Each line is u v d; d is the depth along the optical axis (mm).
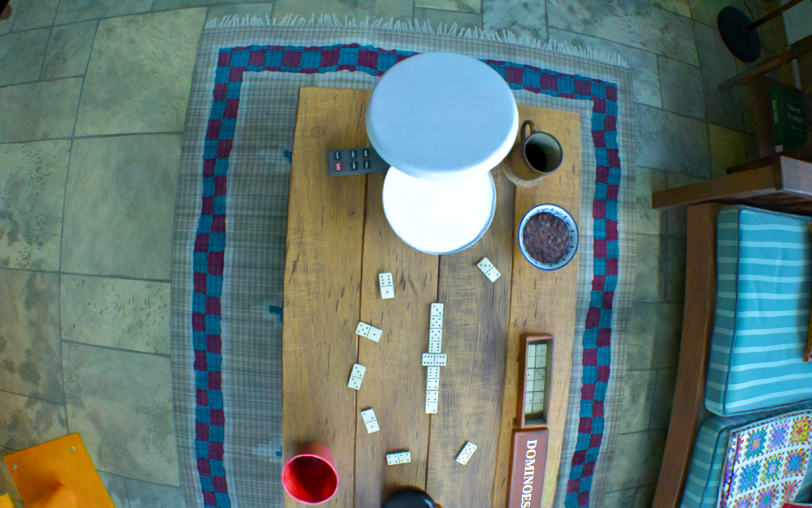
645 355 1381
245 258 1258
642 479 1385
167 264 1239
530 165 769
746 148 1437
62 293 1199
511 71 1334
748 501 944
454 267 857
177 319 1235
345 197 839
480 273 862
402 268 849
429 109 505
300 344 830
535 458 847
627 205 1368
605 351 1361
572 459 1351
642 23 1391
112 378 1217
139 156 1229
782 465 957
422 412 851
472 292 861
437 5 1318
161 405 1234
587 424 1355
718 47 1429
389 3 1303
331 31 1281
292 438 827
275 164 1267
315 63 1277
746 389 963
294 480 772
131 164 1226
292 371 828
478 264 854
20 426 1172
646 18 1394
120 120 1221
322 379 834
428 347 850
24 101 1177
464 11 1328
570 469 1350
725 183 1007
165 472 1231
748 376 962
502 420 867
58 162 1197
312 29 1276
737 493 937
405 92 513
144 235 1232
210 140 1247
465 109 503
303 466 821
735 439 938
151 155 1233
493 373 864
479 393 862
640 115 1382
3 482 1157
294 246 830
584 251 1352
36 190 1187
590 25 1369
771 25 1468
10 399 1169
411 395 850
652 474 1389
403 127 499
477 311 861
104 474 1207
